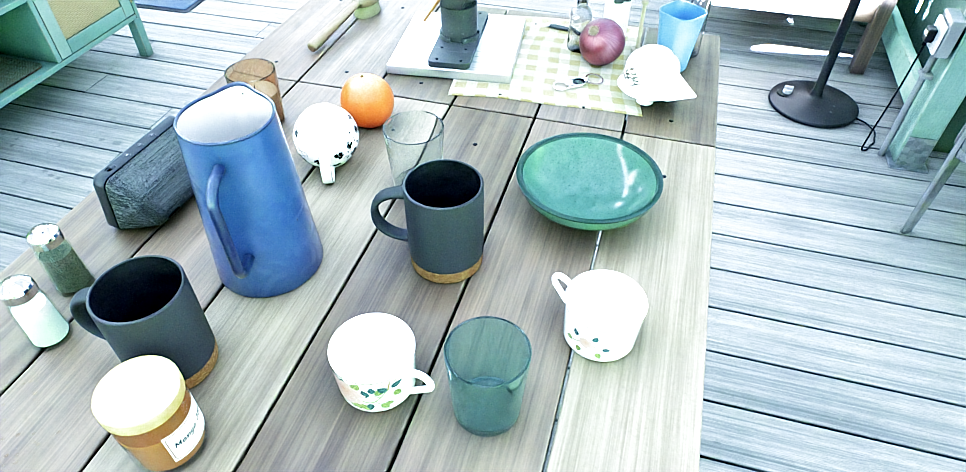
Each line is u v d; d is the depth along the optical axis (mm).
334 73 1073
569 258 758
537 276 738
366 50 1129
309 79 1060
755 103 2357
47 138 2252
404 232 737
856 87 2432
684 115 973
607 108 987
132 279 616
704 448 1379
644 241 777
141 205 754
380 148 919
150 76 2541
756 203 1955
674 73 935
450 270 712
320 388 633
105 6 2404
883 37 2482
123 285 612
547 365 650
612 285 678
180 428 543
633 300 666
